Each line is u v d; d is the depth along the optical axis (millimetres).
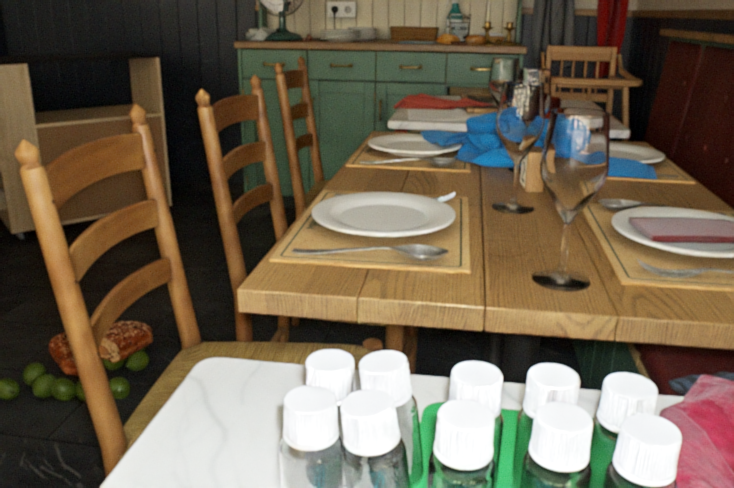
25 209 3063
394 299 723
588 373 1786
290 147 2096
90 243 964
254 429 495
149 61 3332
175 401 529
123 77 4040
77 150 949
